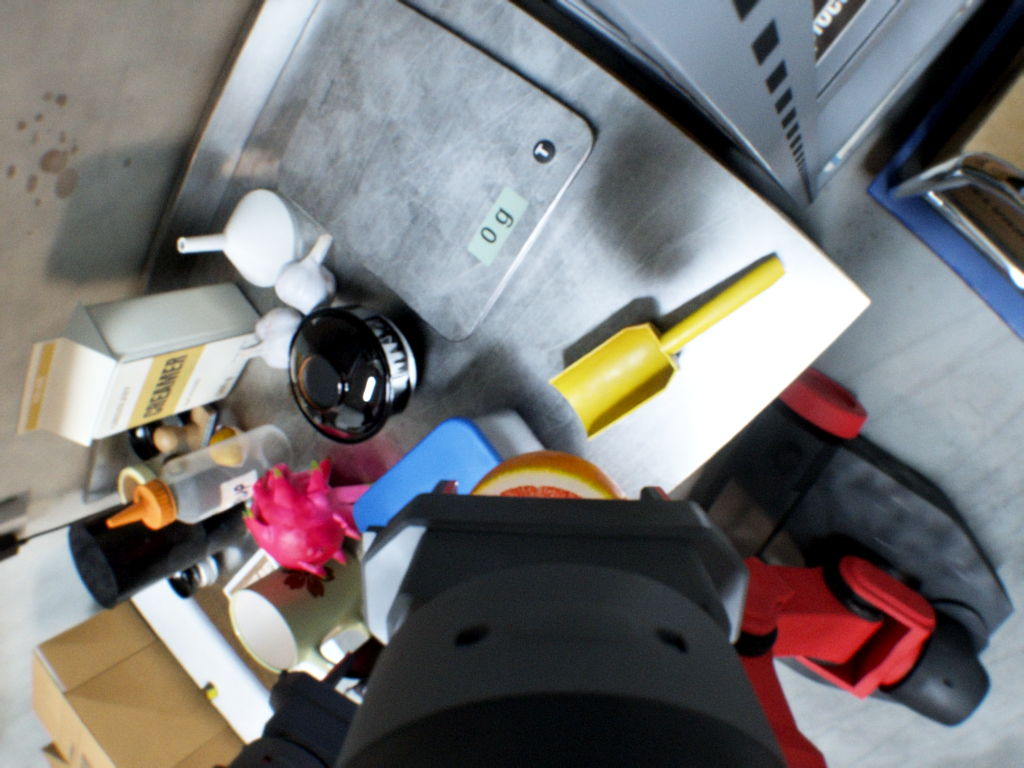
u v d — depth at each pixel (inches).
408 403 21.15
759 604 30.17
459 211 19.42
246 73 21.21
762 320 16.90
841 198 43.19
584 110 17.76
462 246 19.66
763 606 30.14
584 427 19.34
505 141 18.19
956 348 41.56
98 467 32.29
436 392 22.46
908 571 40.49
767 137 8.91
